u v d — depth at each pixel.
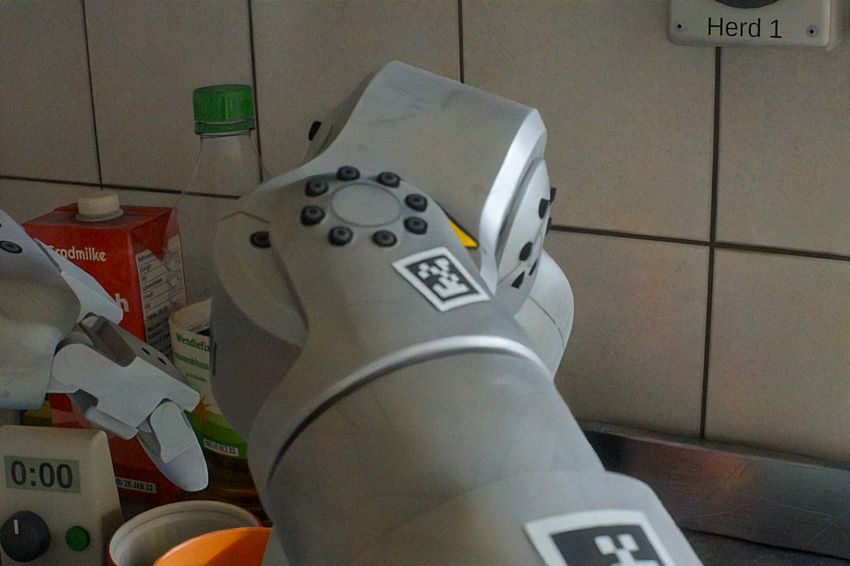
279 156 0.746
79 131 0.831
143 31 0.772
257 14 0.721
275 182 0.221
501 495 0.156
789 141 0.582
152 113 0.789
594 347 0.676
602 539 0.155
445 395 0.175
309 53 0.711
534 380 0.188
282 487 0.183
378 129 0.234
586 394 0.688
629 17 0.605
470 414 0.173
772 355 0.622
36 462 0.614
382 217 0.204
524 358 0.195
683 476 0.651
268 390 0.206
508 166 0.232
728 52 0.584
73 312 0.314
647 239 0.640
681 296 0.639
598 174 0.641
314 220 0.202
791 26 0.514
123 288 0.669
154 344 0.689
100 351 0.324
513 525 0.153
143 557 0.609
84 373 0.319
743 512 0.639
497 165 0.231
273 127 0.742
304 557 0.175
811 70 0.566
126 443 0.707
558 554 0.150
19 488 0.618
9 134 0.871
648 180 0.628
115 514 0.636
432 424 0.172
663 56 0.602
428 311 0.188
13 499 0.620
